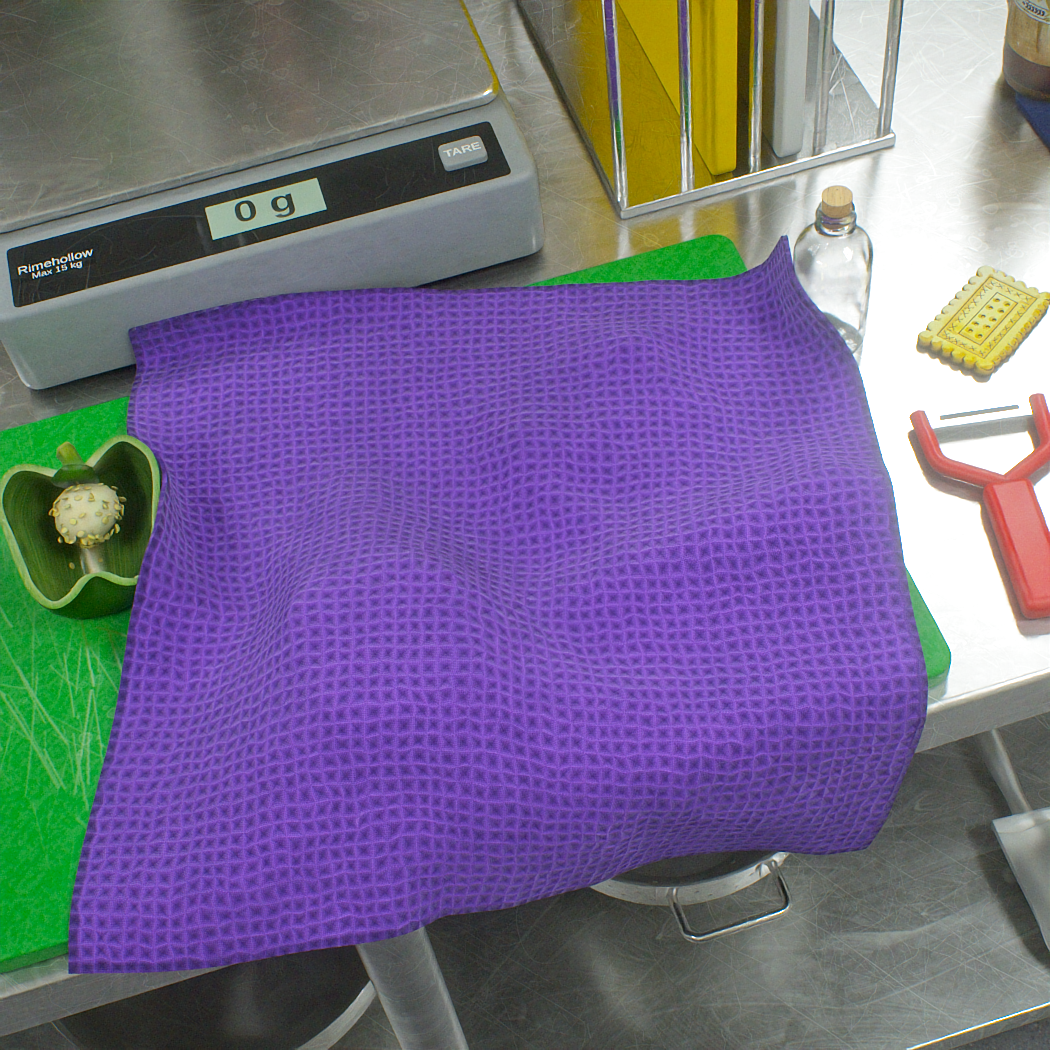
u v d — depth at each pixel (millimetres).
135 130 922
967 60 1002
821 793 759
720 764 731
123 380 913
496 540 804
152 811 735
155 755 752
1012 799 1364
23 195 899
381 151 906
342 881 713
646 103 995
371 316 900
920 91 990
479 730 719
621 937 1355
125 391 908
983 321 869
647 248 934
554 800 723
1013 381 852
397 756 715
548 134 999
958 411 834
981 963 1314
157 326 889
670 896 1240
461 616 739
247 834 715
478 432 841
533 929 1367
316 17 967
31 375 895
